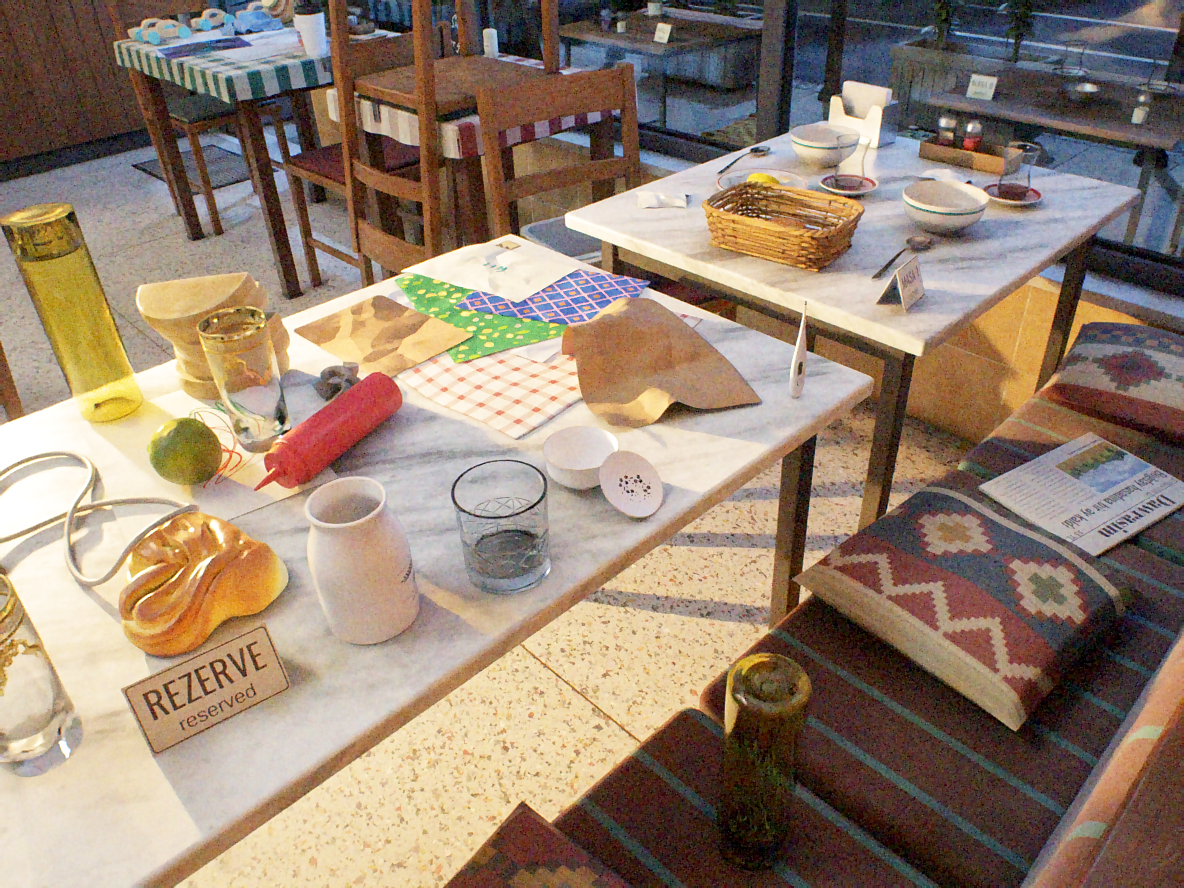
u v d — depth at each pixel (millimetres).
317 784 660
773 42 2212
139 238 3593
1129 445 1452
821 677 1077
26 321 2994
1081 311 1919
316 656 738
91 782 641
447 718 1602
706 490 908
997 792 941
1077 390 1485
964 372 2192
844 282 1305
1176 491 1337
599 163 2158
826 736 1007
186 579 758
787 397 1049
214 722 680
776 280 1316
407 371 1120
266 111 3537
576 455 946
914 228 1470
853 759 981
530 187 2091
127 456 984
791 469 1148
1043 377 1823
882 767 971
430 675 719
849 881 866
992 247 1398
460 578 811
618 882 799
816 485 2133
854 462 2205
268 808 633
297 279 3053
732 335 1179
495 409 1042
